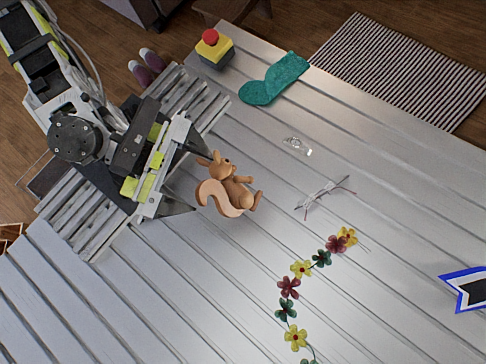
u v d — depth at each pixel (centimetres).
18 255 83.4
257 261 73.7
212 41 86.1
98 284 77.1
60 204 82.8
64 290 78.1
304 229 74.3
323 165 77.5
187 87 87.1
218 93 84.9
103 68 220.3
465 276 64.7
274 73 87.0
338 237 70.7
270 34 205.7
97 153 52.8
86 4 244.8
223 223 76.8
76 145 47.8
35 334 76.9
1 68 236.7
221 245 75.1
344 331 65.2
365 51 188.8
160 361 69.0
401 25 191.1
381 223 70.8
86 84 56.6
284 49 199.9
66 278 80.3
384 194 72.7
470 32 181.8
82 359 72.0
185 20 222.3
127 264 77.6
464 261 65.7
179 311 73.0
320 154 78.5
